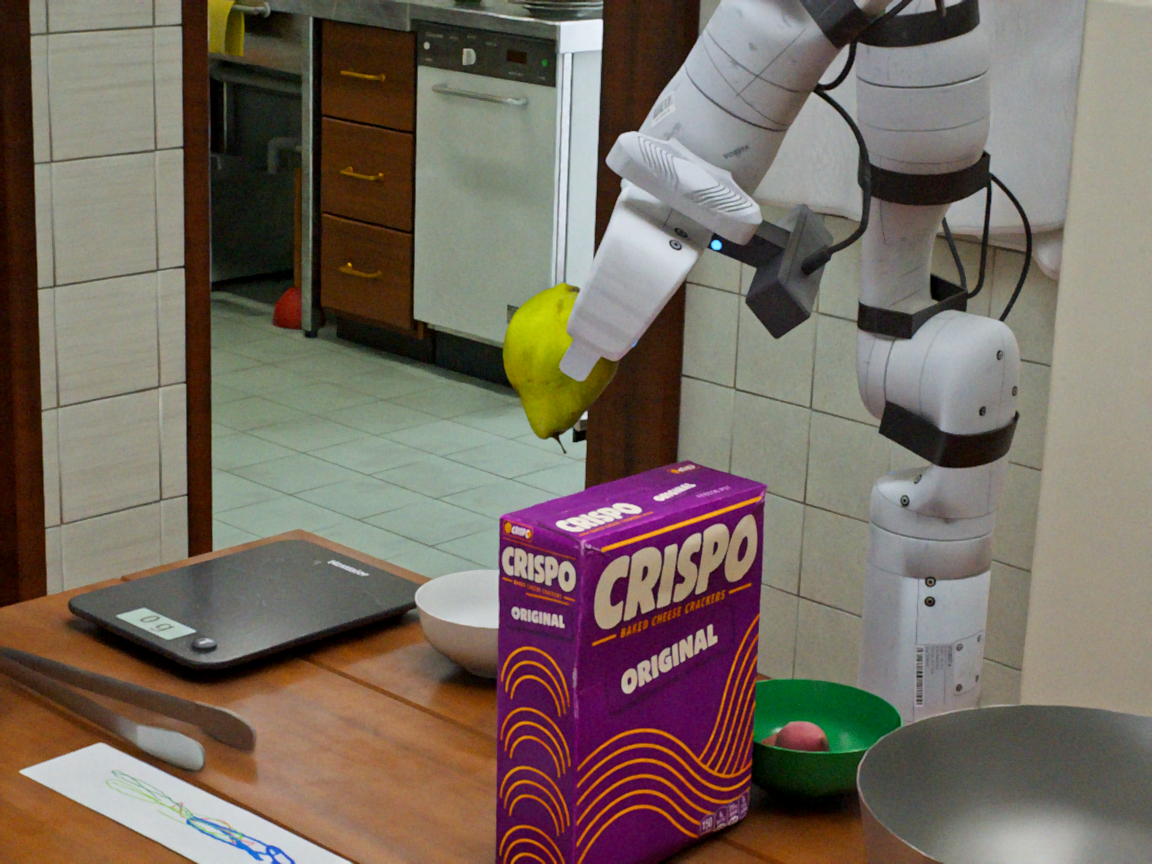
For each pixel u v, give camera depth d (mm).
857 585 3567
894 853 1130
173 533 3046
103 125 2827
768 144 1301
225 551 1816
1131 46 2381
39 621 1658
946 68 1559
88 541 2948
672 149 1286
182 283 2967
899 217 1622
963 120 1578
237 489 4575
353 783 1417
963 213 3188
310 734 1485
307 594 1679
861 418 3504
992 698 3428
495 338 5276
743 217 1267
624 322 1279
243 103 6703
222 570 1721
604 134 3704
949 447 1644
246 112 6701
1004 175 3143
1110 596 2517
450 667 1603
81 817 1358
